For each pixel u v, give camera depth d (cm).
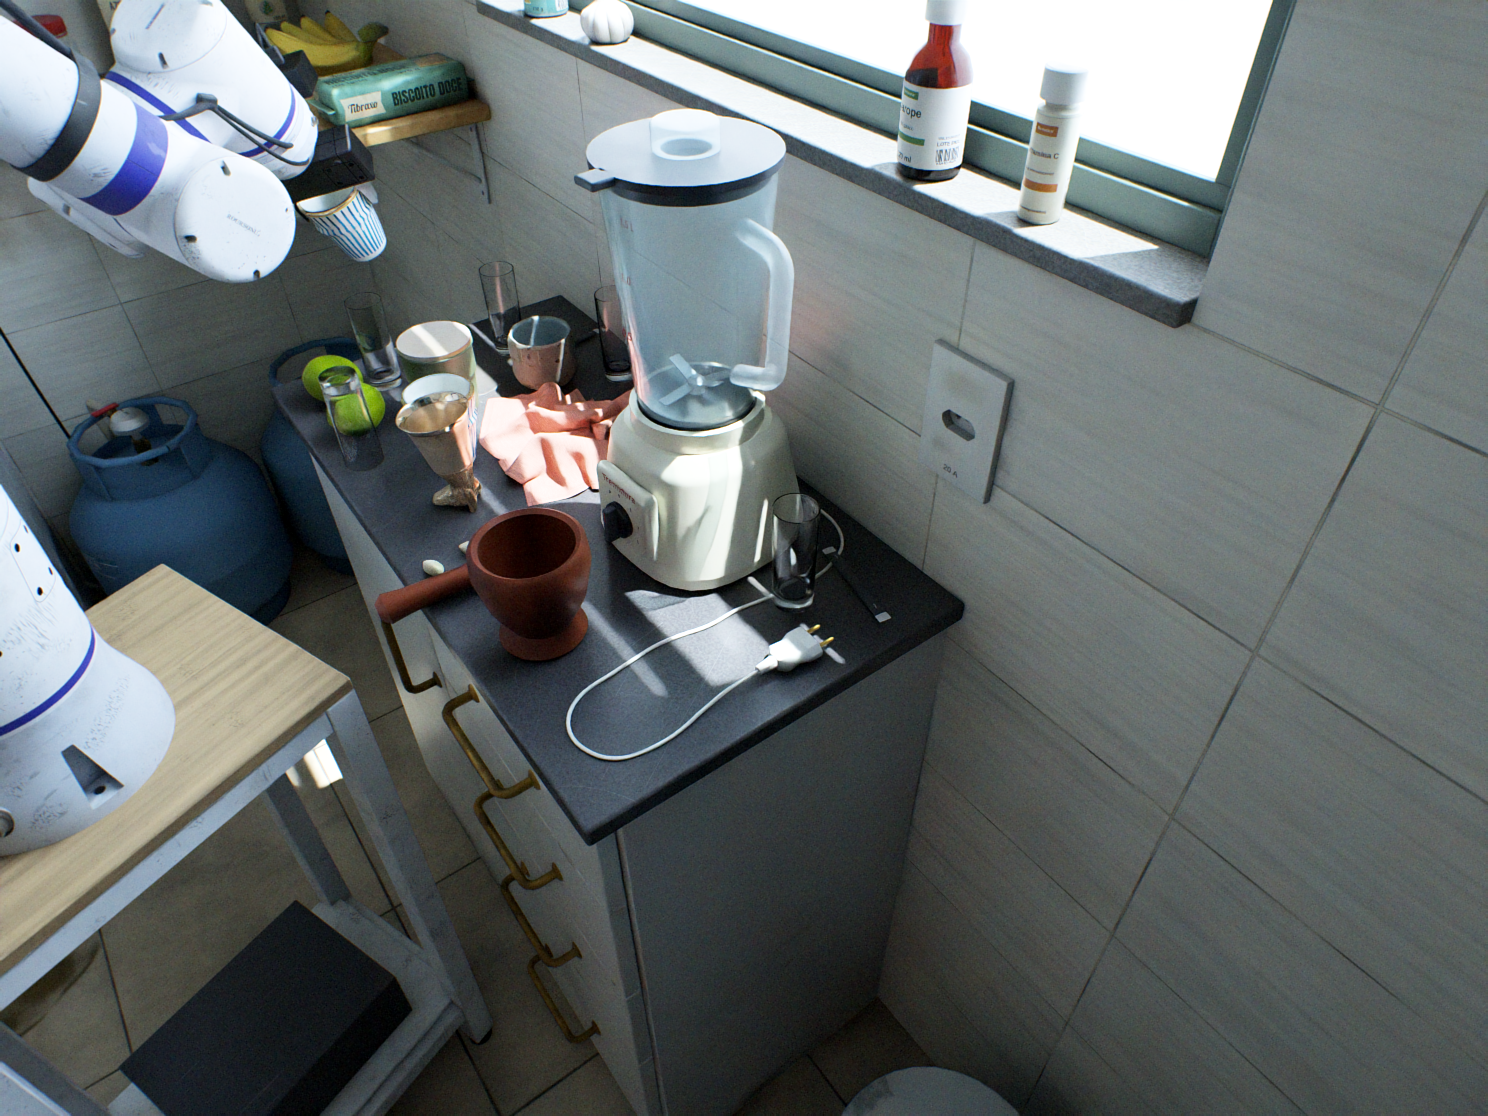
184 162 75.7
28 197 174.6
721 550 89.7
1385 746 62.1
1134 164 66.1
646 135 76.5
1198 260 63.7
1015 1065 121.5
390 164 177.1
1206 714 73.1
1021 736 92.9
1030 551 81.4
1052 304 69.2
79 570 215.8
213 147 78.6
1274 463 60.4
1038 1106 121.0
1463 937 63.1
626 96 103.5
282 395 118.9
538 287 144.3
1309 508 59.7
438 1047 133.5
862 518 99.7
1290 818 70.6
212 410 214.4
